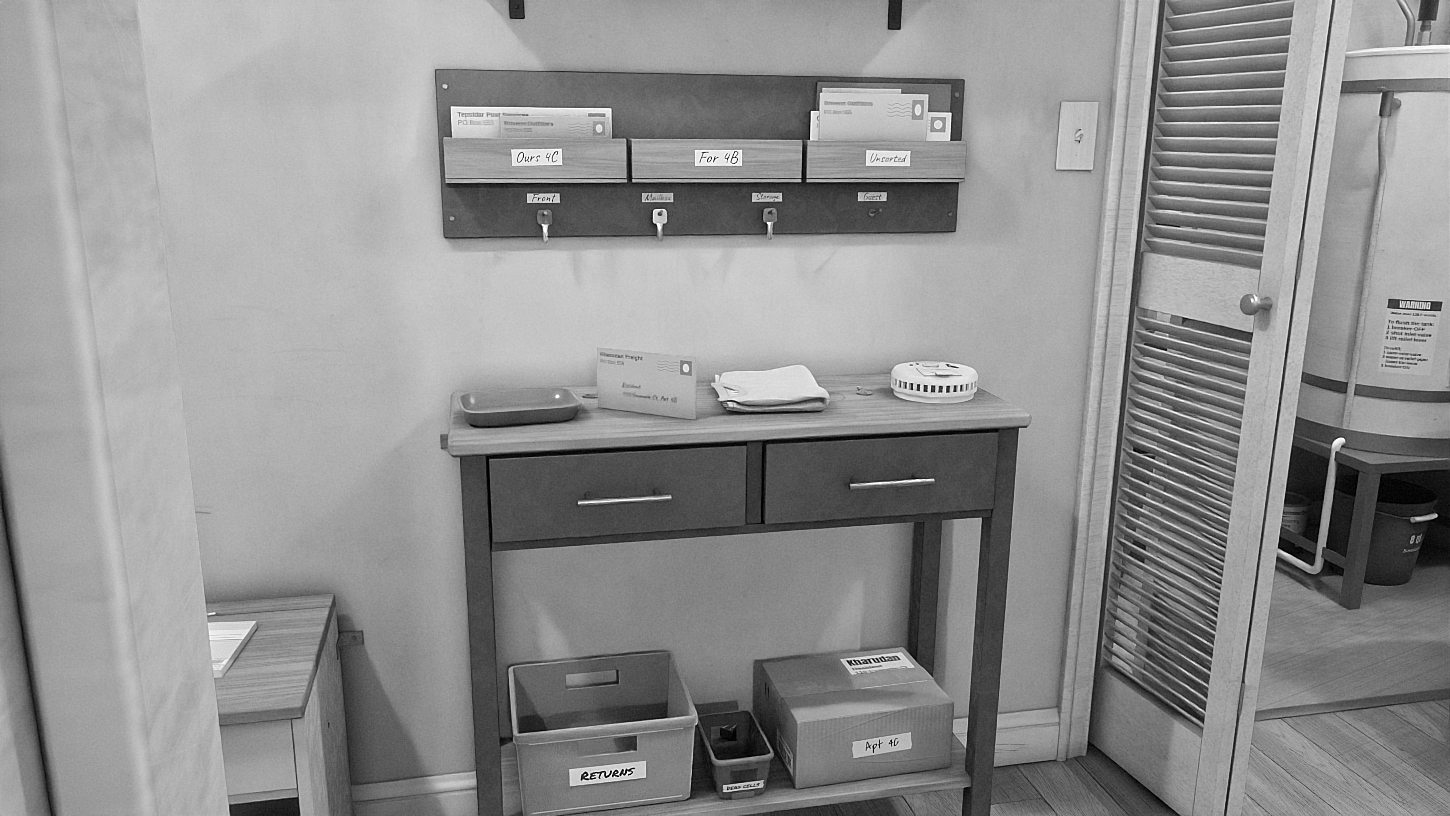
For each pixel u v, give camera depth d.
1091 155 1.927
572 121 1.702
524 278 1.774
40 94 0.107
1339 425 2.990
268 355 1.719
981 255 1.933
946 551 2.059
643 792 1.730
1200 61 1.839
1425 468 2.868
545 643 1.932
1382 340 2.881
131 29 0.131
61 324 0.112
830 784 1.801
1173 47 1.895
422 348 1.766
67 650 0.119
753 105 1.775
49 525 0.116
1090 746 2.261
